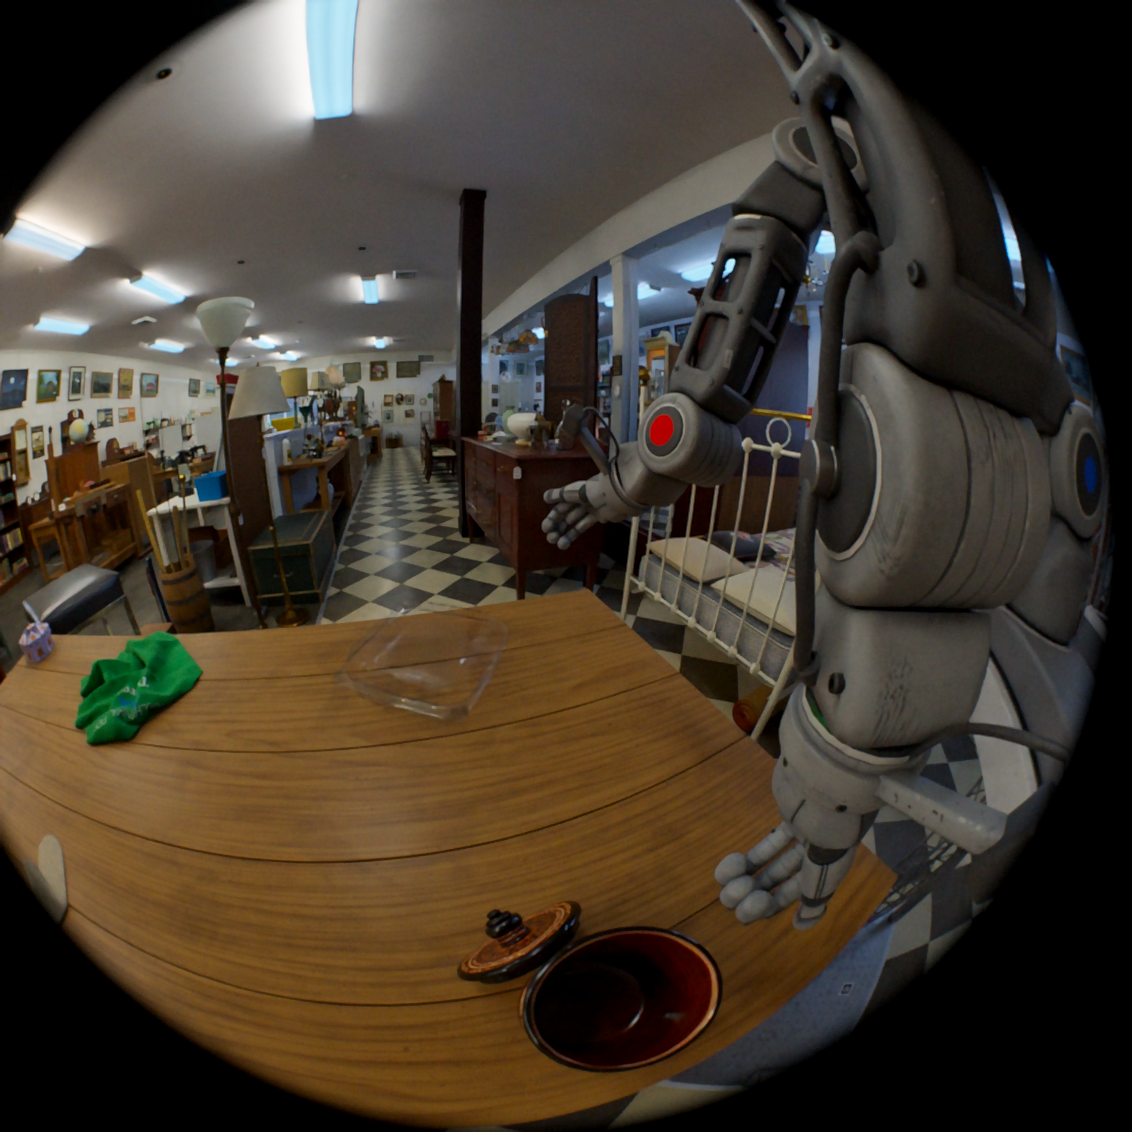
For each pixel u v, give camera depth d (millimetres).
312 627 641
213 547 2038
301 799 302
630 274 2964
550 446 2107
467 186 2312
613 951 141
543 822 310
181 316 3669
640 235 2522
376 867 244
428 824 302
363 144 1473
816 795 72
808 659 83
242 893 168
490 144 1692
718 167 1474
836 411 67
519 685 524
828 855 69
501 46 660
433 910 209
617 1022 90
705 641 1843
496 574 2694
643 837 281
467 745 413
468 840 287
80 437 2145
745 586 1175
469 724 447
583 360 2431
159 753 286
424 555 3020
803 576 78
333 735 404
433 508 4426
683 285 4087
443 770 373
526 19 431
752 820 270
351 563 2833
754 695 1227
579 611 728
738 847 243
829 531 77
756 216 178
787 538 1944
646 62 671
